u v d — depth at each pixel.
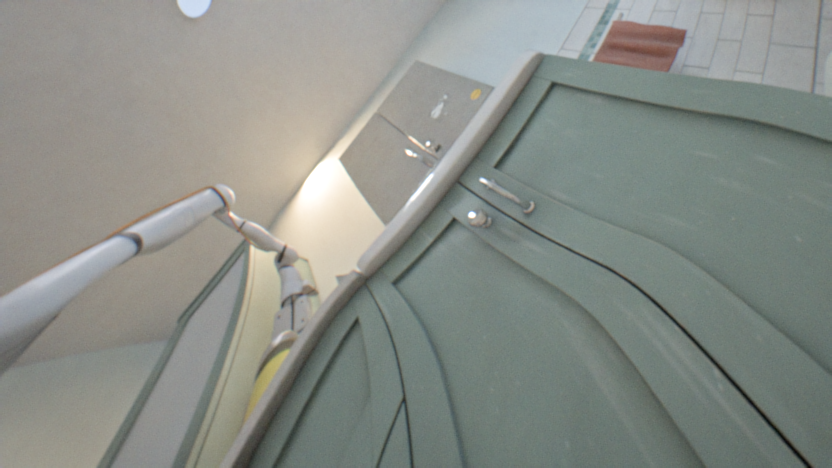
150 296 1.470
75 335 1.380
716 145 0.348
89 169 1.338
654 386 0.245
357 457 0.353
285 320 0.752
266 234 0.939
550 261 0.388
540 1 1.730
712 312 0.247
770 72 0.661
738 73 0.746
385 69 2.250
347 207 1.508
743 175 0.296
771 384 0.223
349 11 2.134
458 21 2.134
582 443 0.258
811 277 0.239
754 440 0.219
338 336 0.464
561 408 0.272
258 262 1.033
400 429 0.337
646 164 0.421
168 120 1.507
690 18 1.029
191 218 0.724
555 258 0.387
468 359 0.338
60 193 1.309
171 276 1.500
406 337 0.396
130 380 1.404
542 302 0.342
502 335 0.335
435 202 0.621
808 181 0.265
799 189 0.265
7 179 1.254
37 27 1.254
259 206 1.775
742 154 0.311
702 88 0.425
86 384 1.357
